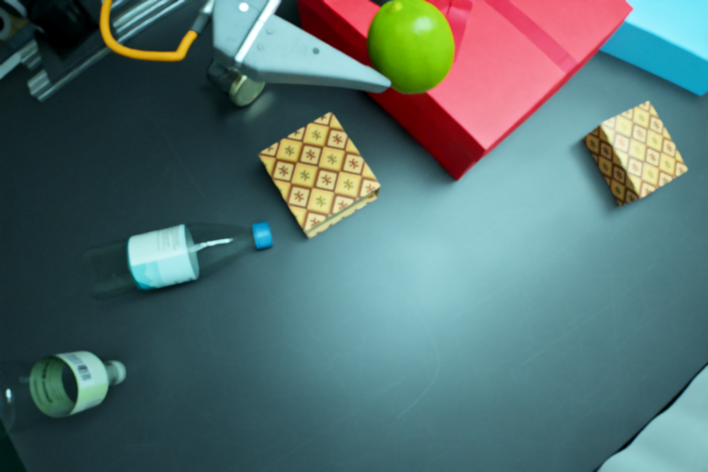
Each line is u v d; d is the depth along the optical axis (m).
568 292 0.500
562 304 0.498
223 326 0.499
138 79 0.560
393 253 0.512
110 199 0.529
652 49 0.509
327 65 0.263
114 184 0.533
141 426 0.478
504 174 0.527
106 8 0.248
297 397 0.484
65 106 0.556
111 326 0.500
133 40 0.573
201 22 0.244
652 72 0.553
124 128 0.547
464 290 0.503
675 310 0.492
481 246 0.512
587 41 0.422
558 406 0.476
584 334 0.490
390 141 0.536
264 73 0.254
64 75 0.551
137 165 0.537
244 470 0.468
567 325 0.493
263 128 0.542
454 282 0.505
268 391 0.485
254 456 0.471
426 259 0.510
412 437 0.474
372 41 0.267
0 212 0.530
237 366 0.491
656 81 0.552
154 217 0.524
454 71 0.415
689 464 0.354
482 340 0.492
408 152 0.534
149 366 0.491
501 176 0.527
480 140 0.401
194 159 0.536
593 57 0.558
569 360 0.485
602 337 0.489
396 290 0.504
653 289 0.498
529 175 0.527
